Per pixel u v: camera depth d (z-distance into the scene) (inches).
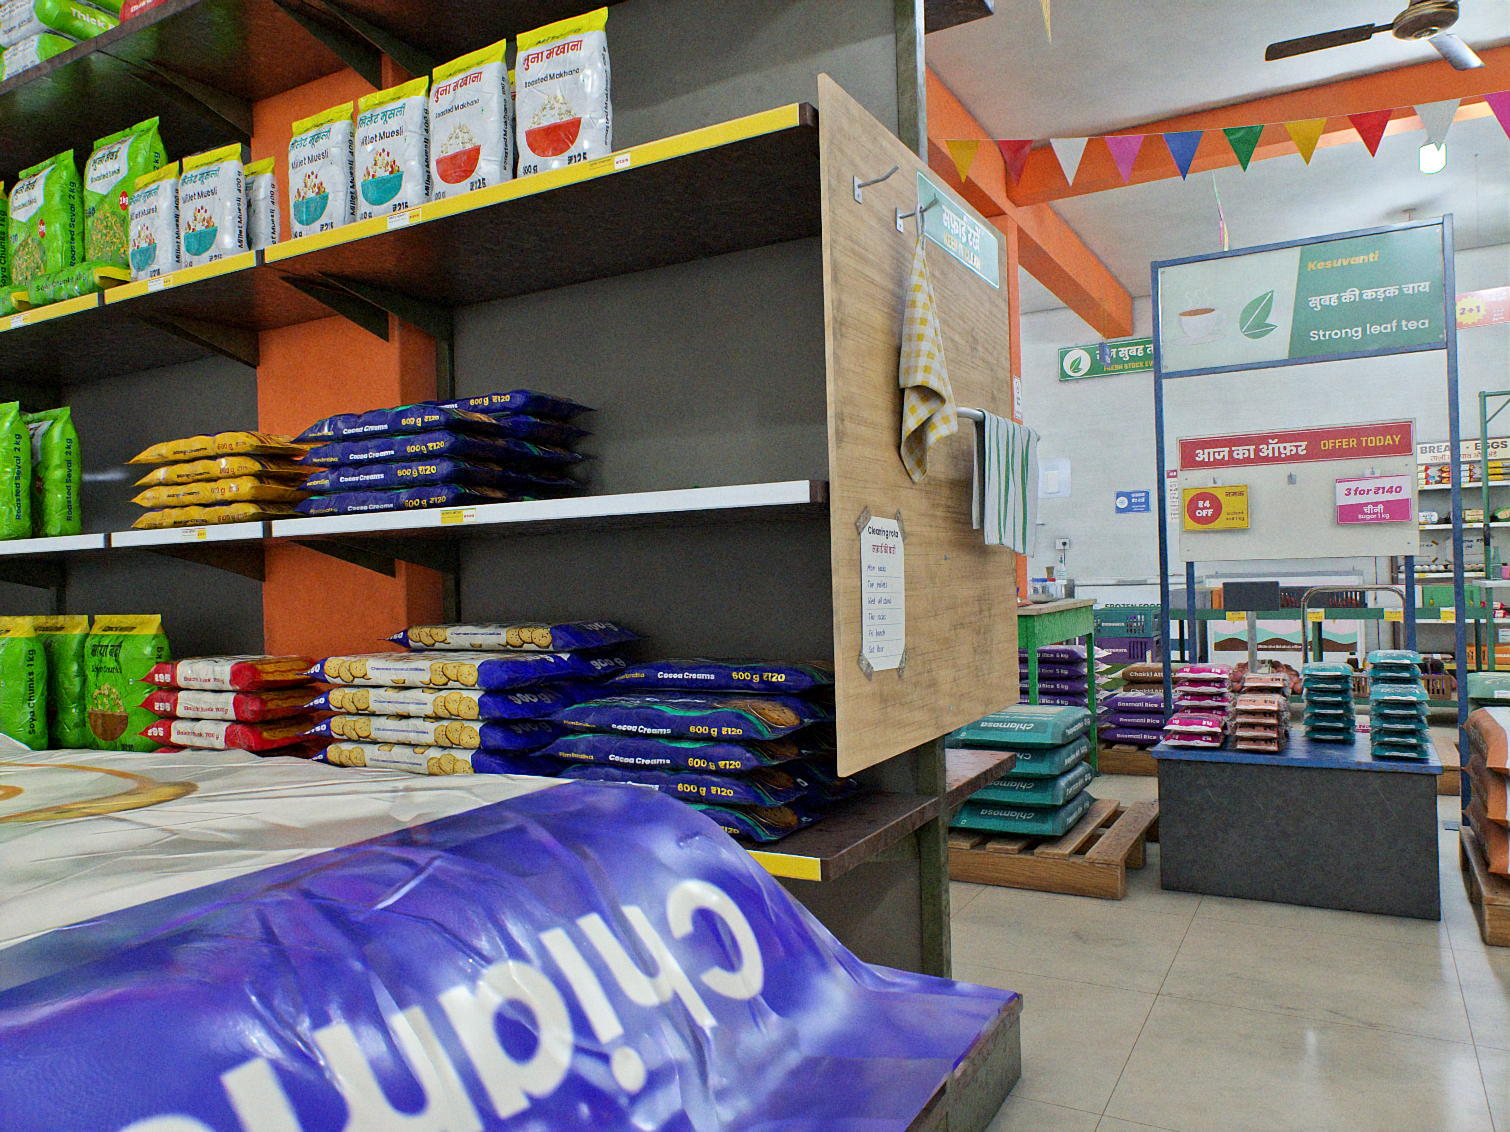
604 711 61.51
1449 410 150.62
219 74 88.03
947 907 67.64
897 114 68.25
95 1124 3.41
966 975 101.21
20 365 104.12
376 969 4.50
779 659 69.09
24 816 6.77
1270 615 252.88
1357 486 136.07
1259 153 216.82
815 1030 6.01
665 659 71.26
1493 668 231.56
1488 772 114.30
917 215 60.43
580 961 5.17
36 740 93.88
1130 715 197.65
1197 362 167.13
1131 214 282.11
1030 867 127.24
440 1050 4.38
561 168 60.76
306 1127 3.72
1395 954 103.43
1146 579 343.79
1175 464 364.55
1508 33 189.47
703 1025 5.43
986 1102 73.60
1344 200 275.84
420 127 68.56
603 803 6.72
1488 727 112.29
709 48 75.09
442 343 87.24
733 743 57.52
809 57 71.27
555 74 62.30
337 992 4.27
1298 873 118.88
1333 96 207.18
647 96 77.72
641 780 60.04
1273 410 349.61
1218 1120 73.72
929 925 67.16
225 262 75.71
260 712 77.05
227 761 8.92
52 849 5.91
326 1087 3.87
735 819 57.15
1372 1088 77.54
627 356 78.83
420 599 86.69
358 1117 3.87
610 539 79.77
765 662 66.53
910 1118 5.17
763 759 56.88
